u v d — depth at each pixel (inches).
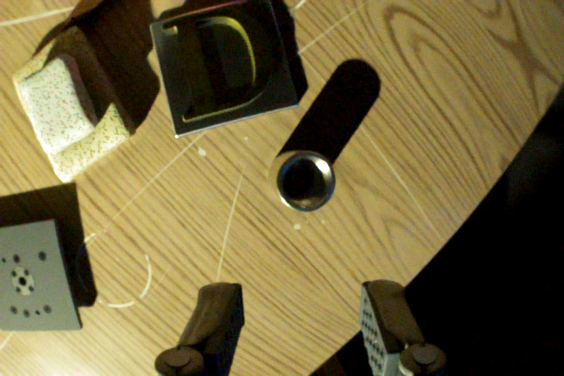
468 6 11.14
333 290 12.19
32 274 10.37
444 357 2.93
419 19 11.05
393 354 3.18
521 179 45.03
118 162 10.81
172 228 11.30
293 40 10.78
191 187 11.17
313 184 11.33
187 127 10.58
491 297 47.44
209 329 3.66
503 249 46.37
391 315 3.68
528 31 11.54
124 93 10.50
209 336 3.59
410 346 3.17
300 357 12.47
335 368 23.10
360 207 11.84
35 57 9.20
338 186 11.66
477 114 11.82
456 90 11.59
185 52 9.91
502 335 43.25
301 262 11.90
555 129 44.68
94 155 9.94
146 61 10.41
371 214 11.92
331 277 12.10
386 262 12.25
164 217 11.22
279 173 9.64
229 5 10.08
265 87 10.29
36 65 9.19
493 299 47.56
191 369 3.07
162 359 3.19
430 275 45.37
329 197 9.88
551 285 41.31
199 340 3.49
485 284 46.87
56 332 11.41
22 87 8.50
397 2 10.89
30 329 10.63
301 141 11.32
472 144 11.97
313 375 45.79
